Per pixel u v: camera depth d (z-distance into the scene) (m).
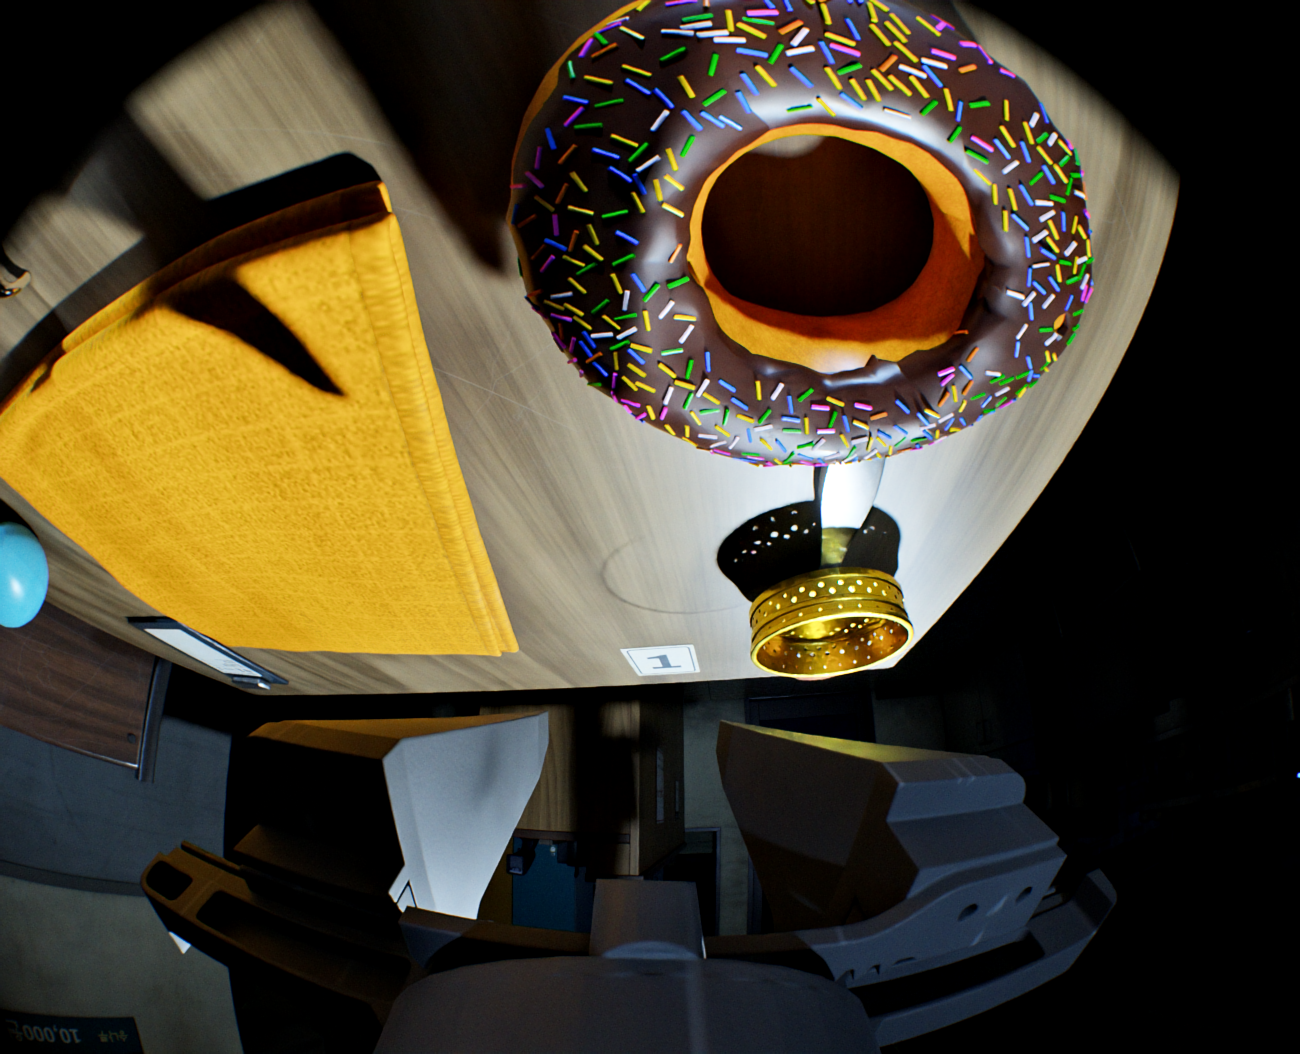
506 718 0.102
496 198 0.059
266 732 0.056
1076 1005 1.364
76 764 0.378
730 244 0.069
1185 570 0.705
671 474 0.143
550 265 0.054
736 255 0.071
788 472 0.138
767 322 0.072
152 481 0.100
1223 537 0.647
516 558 0.194
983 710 2.389
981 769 0.054
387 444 0.108
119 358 0.051
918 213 0.051
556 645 0.294
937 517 0.150
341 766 0.054
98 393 0.058
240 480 0.113
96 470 0.083
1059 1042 1.145
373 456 0.111
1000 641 2.229
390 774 0.056
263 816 0.058
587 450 0.133
